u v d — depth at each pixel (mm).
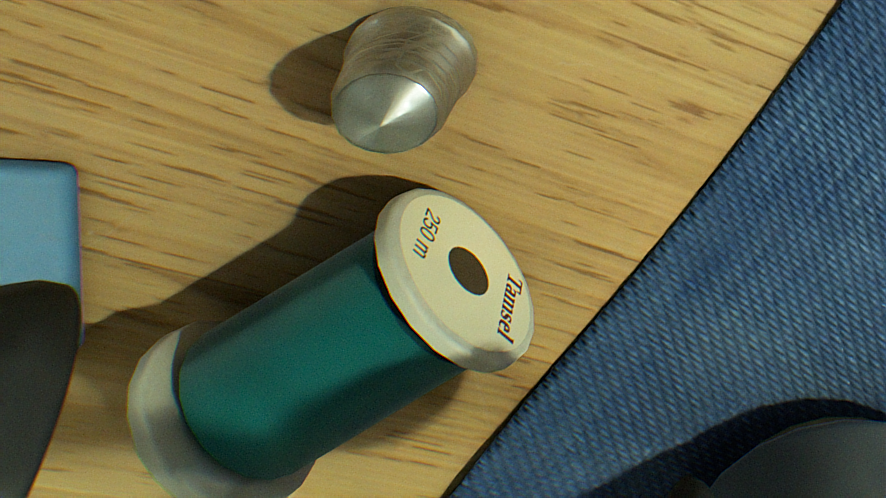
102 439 183
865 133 181
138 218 167
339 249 175
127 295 172
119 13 153
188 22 155
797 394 203
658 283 187
